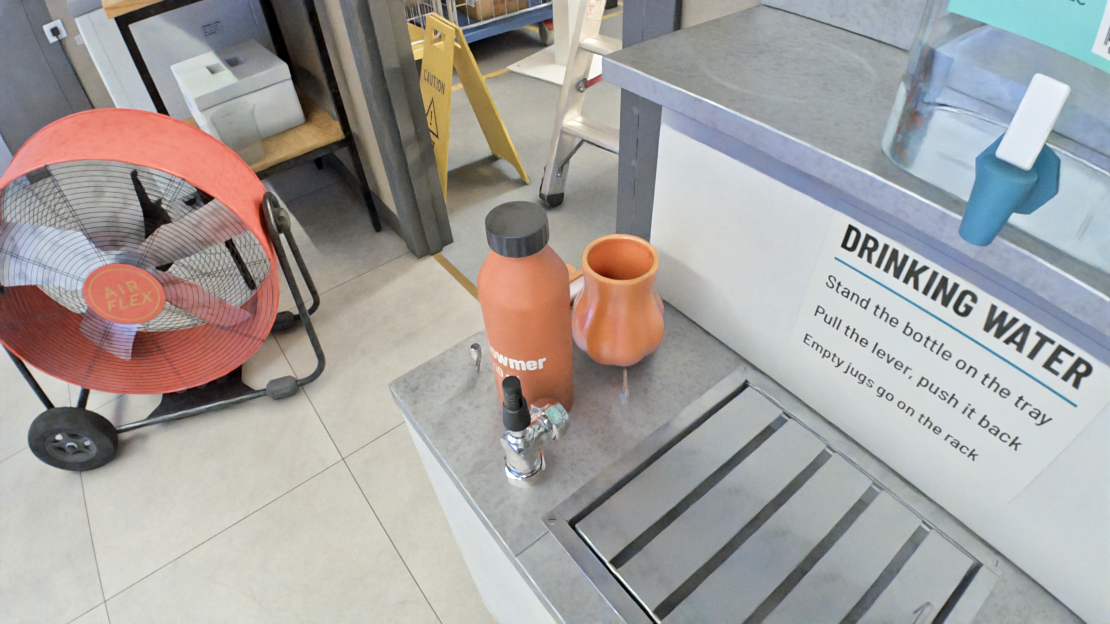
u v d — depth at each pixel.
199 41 1.809
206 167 1.115
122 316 1.164
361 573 1.134
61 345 1.258
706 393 0.510
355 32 1.338
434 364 0.551
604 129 1.797
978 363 0.342
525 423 0.402
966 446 0.376
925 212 0.273
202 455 1.346
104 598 1.090
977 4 0.213
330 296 1.735
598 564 0.408
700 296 0.544
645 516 0.432
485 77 2.849
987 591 0.371
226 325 1.432
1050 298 0.239
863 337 0.411
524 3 2.963
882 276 0.374
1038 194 0.225
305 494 1.265
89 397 1.488
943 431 0.388
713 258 0.504
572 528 0.450
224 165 1.180
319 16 1.541
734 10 0.530
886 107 0.340
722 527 0.422
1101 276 0.226
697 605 0.383
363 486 1.275
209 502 1.255
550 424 0.429
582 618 0.383
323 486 1.278
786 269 0.442
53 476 1.305
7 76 2.117
